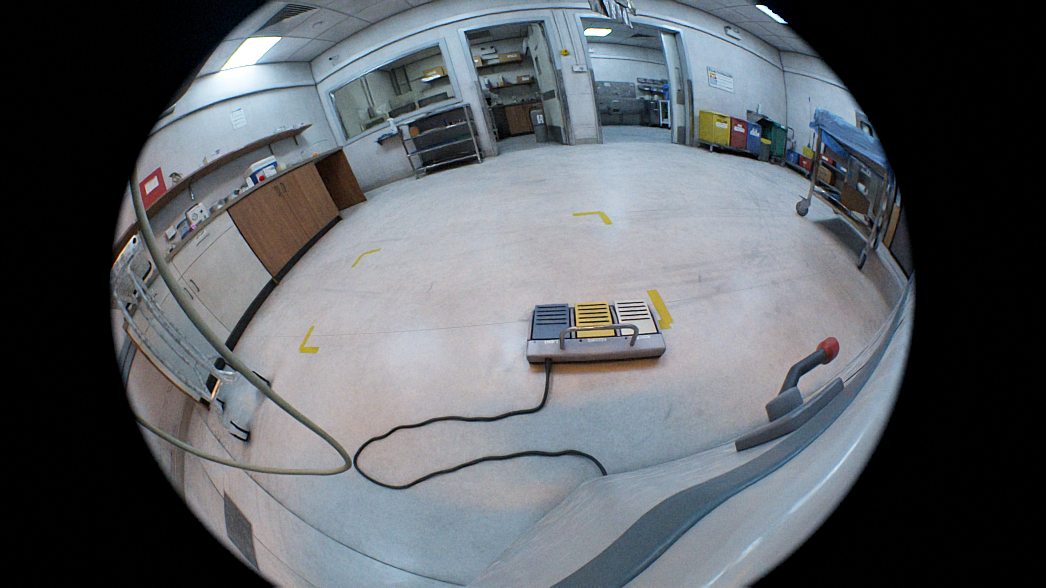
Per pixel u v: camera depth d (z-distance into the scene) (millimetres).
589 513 107
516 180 1821
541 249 996
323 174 2329
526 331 698
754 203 1059
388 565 199
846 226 646
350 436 502
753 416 334
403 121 2510
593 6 559
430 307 853
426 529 304
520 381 581
